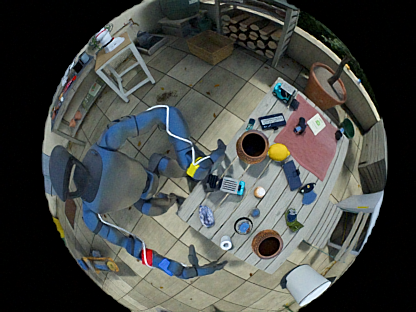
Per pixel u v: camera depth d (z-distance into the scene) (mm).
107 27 732
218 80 1619
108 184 379
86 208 346
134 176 504
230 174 744
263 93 1573
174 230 1404
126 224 1426
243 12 1220
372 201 663
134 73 1720
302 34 1113
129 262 1347
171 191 1461
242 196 725
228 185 671
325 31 850
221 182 643
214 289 1270
